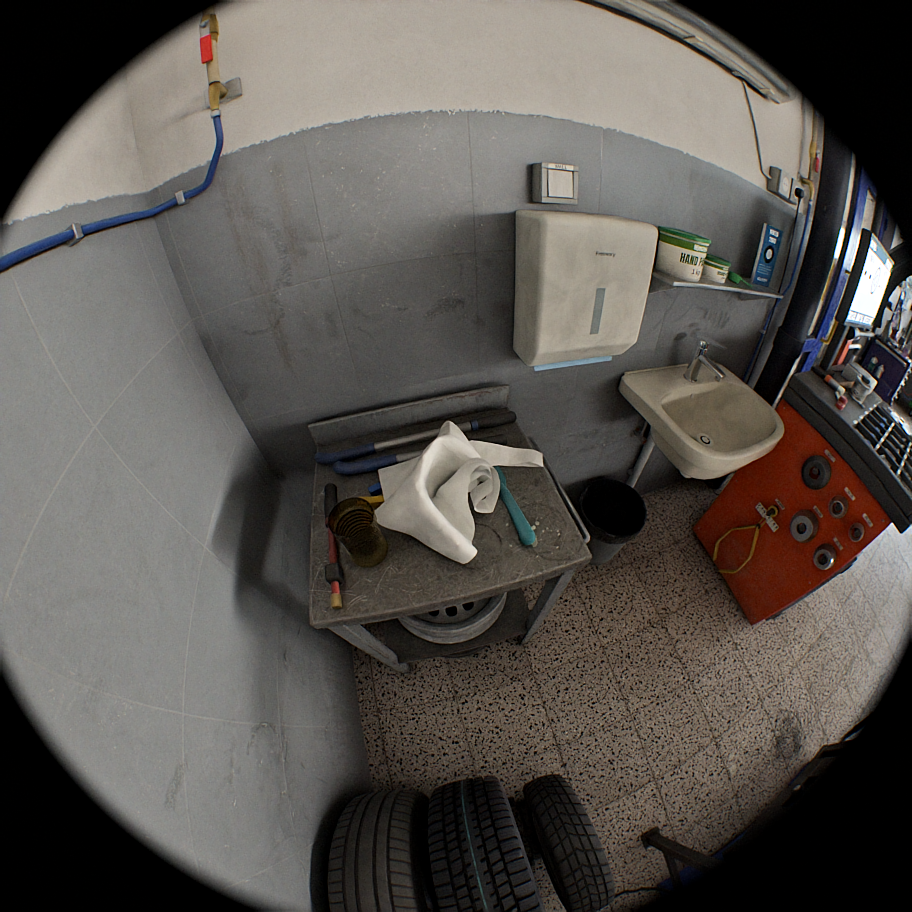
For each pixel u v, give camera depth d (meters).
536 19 0.242
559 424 1.009
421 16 0.232
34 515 0.154
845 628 0.688
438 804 0.459
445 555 0.538
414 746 0.839
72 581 0.185
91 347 0.260
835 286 0.917
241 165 0.366
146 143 0.252
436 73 0.327
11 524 0.120
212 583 0.468
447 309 0.676
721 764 0.558
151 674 0.249
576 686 0.947
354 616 0.488
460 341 0.738
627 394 0.882
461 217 0.541
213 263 0.472
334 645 0.959
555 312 0.590
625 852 0.420
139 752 0.159
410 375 0.771
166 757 0.192
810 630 0.785
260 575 0.652
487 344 0.758
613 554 1.219
